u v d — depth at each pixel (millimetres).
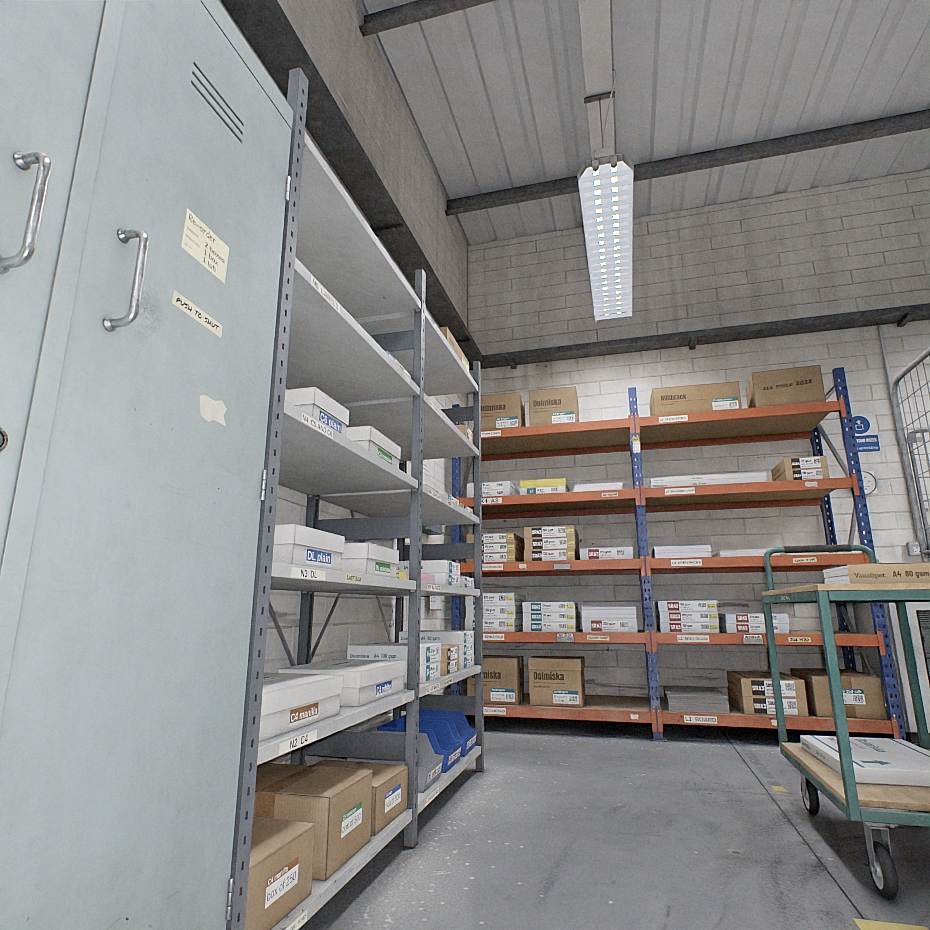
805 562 3276
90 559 759
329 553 1472
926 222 4136
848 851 1766
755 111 3729
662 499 3877
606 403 4442
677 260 4555
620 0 3047
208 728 948
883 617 3141
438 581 2417
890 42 3277
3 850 633
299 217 1708
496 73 3459
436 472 3824
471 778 2544
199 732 928
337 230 1767
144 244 824
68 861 704
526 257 4910
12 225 688
